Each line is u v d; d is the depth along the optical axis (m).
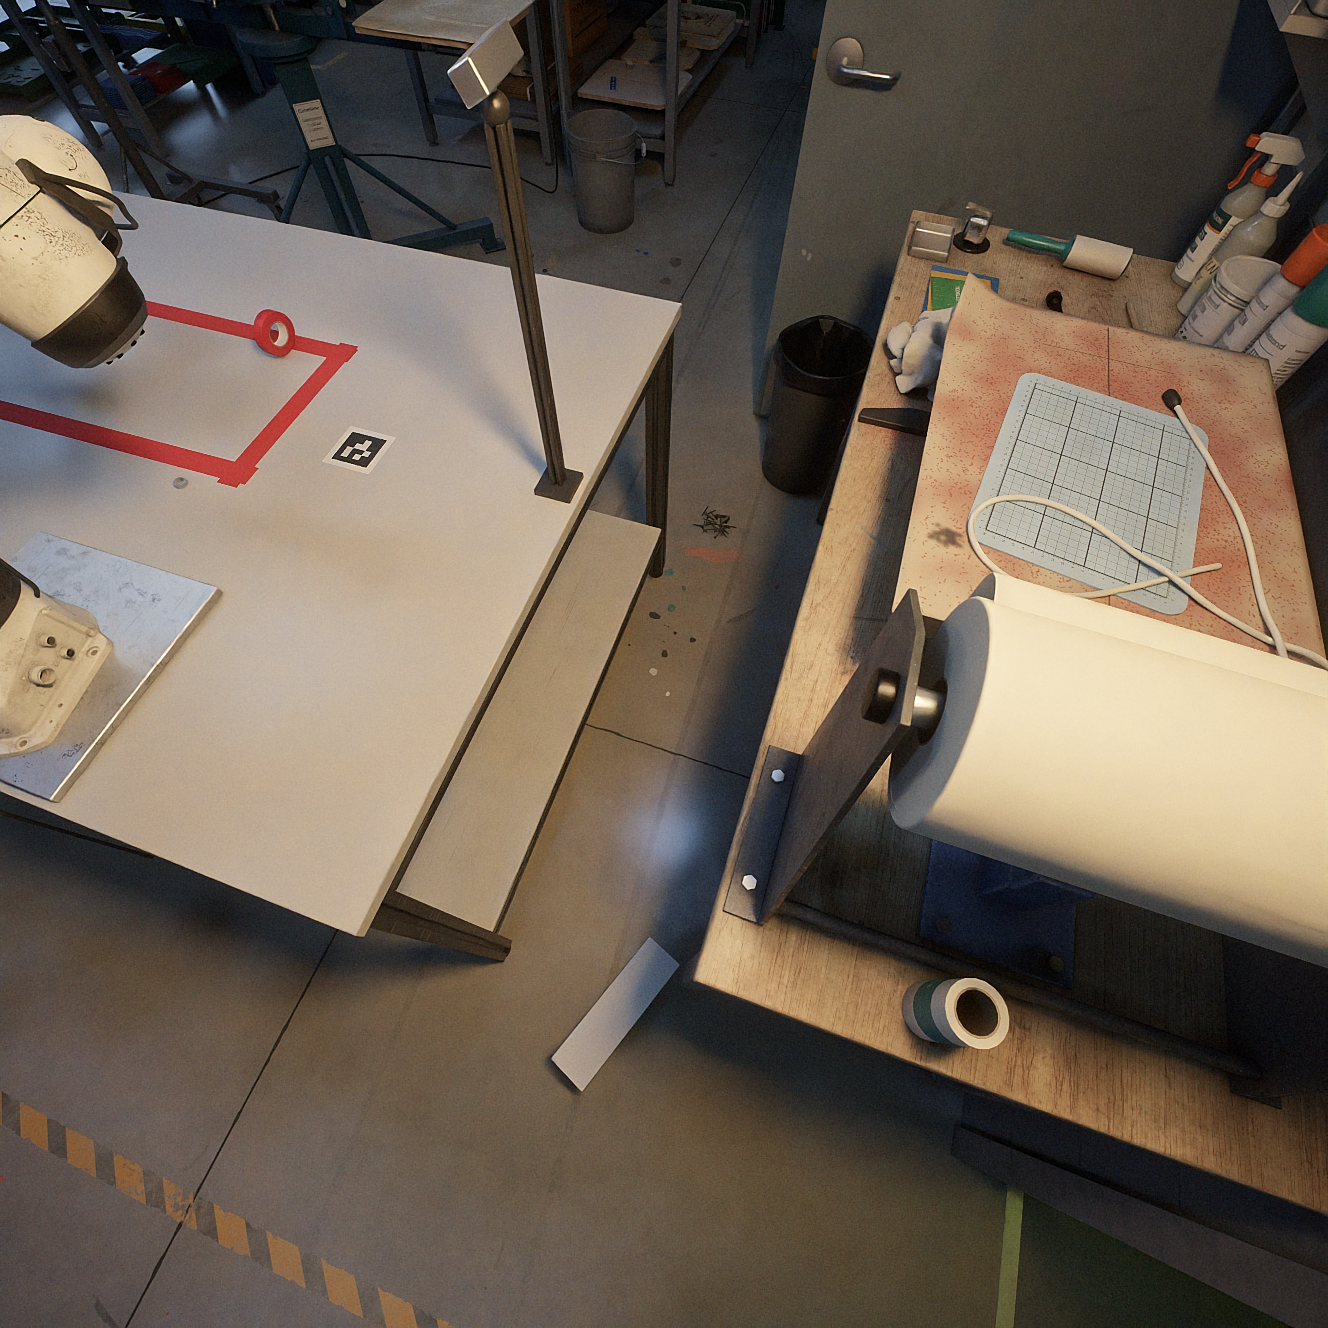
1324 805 0.272
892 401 0.994
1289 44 0.991
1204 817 0.280
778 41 3.891
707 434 2.225
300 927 1.454
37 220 0.481
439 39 1.686
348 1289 1.157
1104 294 1.139
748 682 1.765
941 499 0.666
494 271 1.254
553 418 0.868
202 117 3.357
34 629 0.745
